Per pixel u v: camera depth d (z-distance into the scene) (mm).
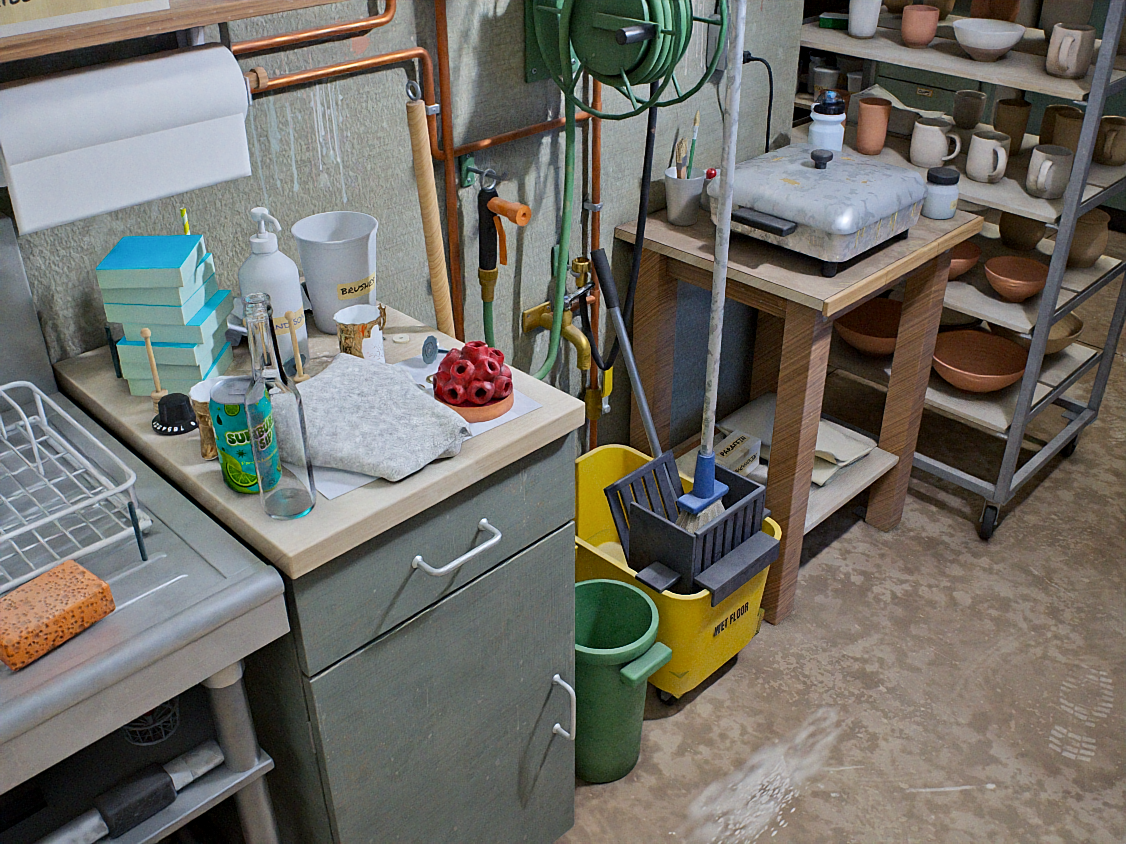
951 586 2406
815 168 2016
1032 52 2327
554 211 2009
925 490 2725
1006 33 2167
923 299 2266
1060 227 2142
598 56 1693
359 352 1357
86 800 1160
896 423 2436
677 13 1548
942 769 1965
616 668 1782
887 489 2525
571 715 1544
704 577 1909
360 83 1603
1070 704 2097
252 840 1258
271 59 1485
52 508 1142
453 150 1733
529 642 1461
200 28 1393
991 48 2197
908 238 2096
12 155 1061
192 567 1093
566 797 1700
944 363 2613
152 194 1188
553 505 1383
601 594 1915
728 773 1964
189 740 1235
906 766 1972
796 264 1987
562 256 1928
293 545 1084
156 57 1167
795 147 2152
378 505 1142
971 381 2464
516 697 1489
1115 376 3229
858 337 2629
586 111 1748
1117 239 4173
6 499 1195
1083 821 1859
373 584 1196
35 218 1105
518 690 1486
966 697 2118
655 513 1914
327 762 1252
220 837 1787
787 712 2090
